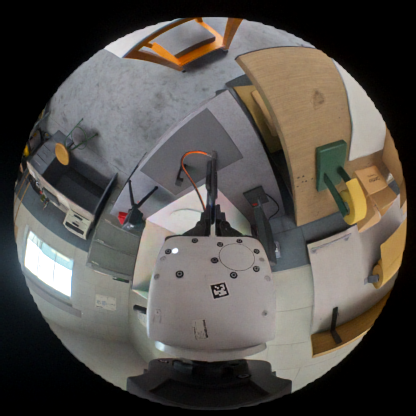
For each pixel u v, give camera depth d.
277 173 0.807
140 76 0.397
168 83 0.526
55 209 0.711
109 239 1.203
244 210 0.622
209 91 0.621
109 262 1.100
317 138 0.169
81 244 1.041
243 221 0.636
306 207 0.406
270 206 0.582
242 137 0.298
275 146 0.818
